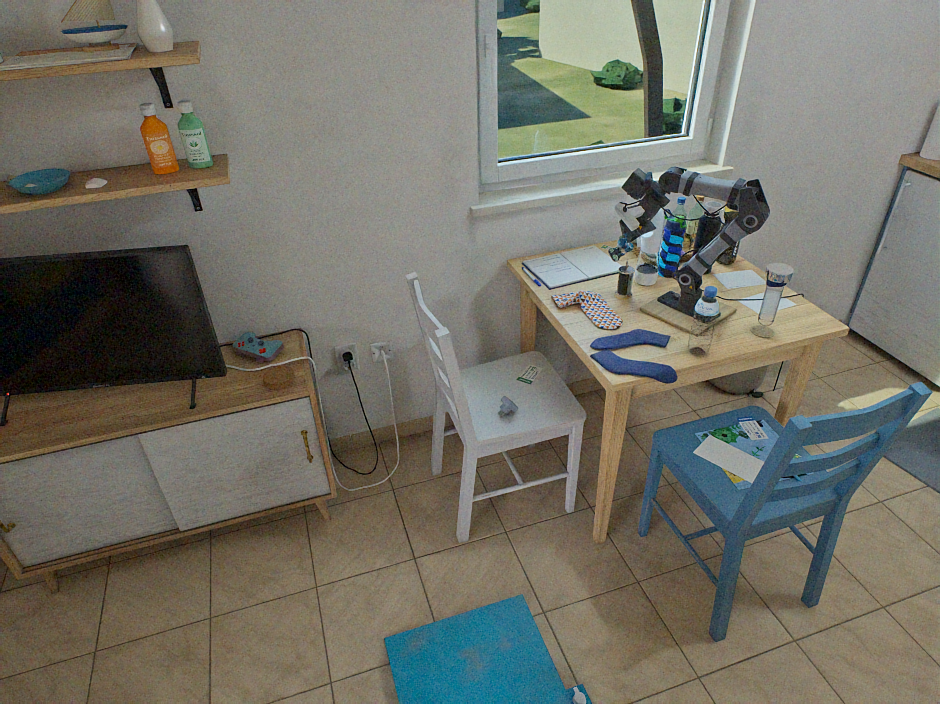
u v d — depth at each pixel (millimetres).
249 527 2312
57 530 1967
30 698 1825
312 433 2055
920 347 2832
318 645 1932
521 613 1957
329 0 1738
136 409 1901
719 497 1770
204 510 2086
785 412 2135
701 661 1859
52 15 1568
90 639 1969
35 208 1597
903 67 2475
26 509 1892
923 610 1971
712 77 2323
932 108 2635
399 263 2240
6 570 2189
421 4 1816
